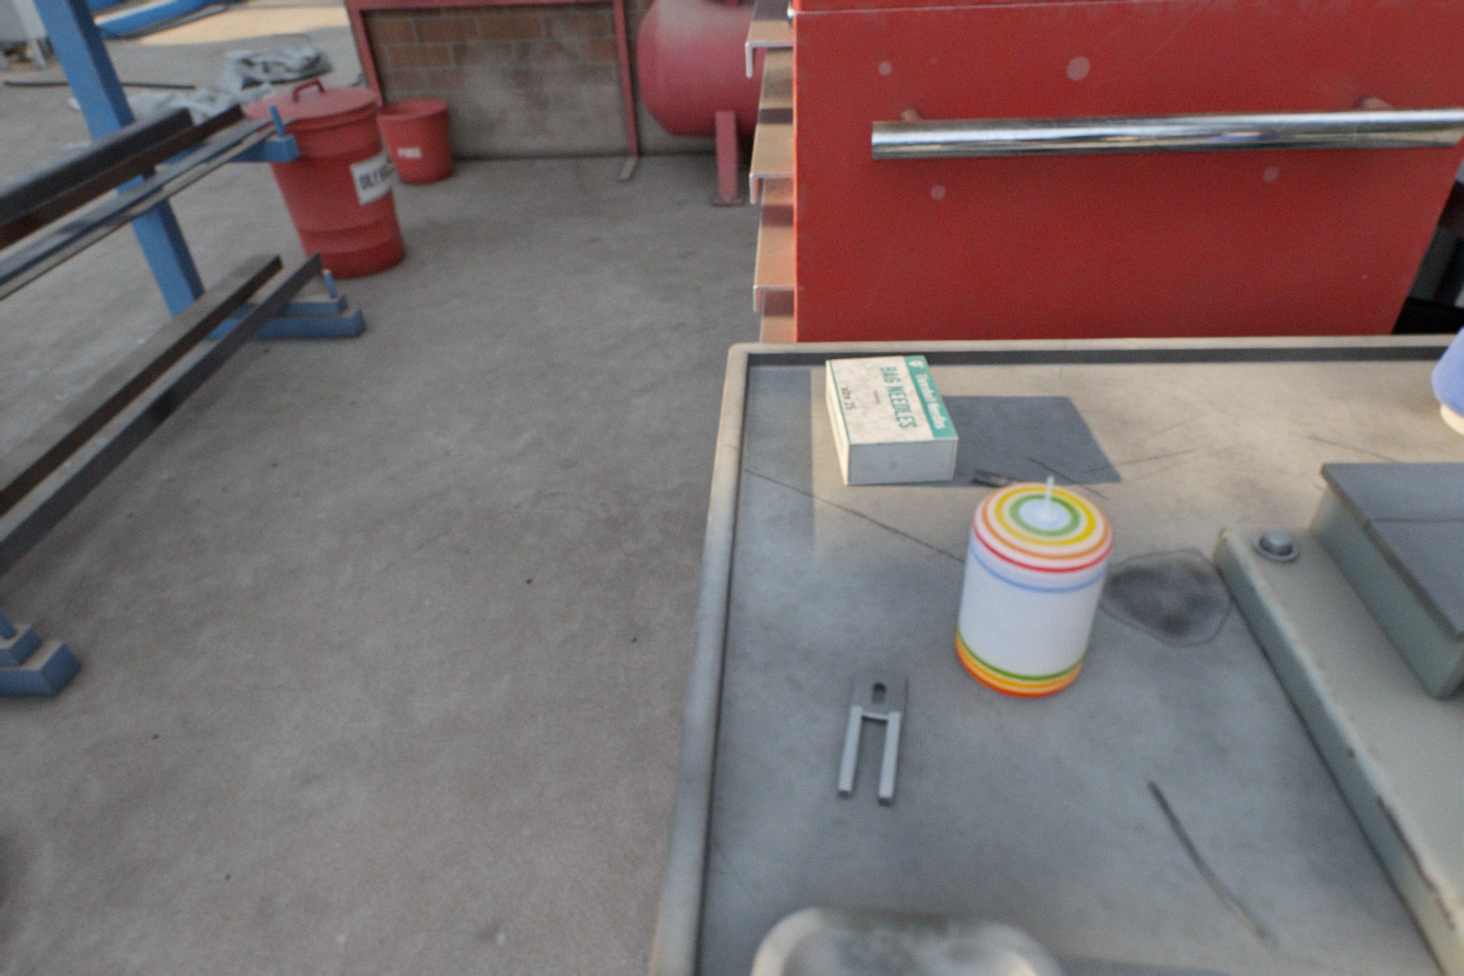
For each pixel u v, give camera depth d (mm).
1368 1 575
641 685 1384
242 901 1127
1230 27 587
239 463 1921
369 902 1120
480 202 3207
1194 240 670
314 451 1947
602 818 1202
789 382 552
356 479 1856
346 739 1323
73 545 1717
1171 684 353
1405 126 560
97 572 1650
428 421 2028
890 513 446
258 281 2404
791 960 254
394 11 3321
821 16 596
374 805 1231
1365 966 266
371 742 1317
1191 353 547
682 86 2900
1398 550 327
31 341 2439
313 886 1140
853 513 447
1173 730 336
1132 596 393
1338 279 682
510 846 1174
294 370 2247
